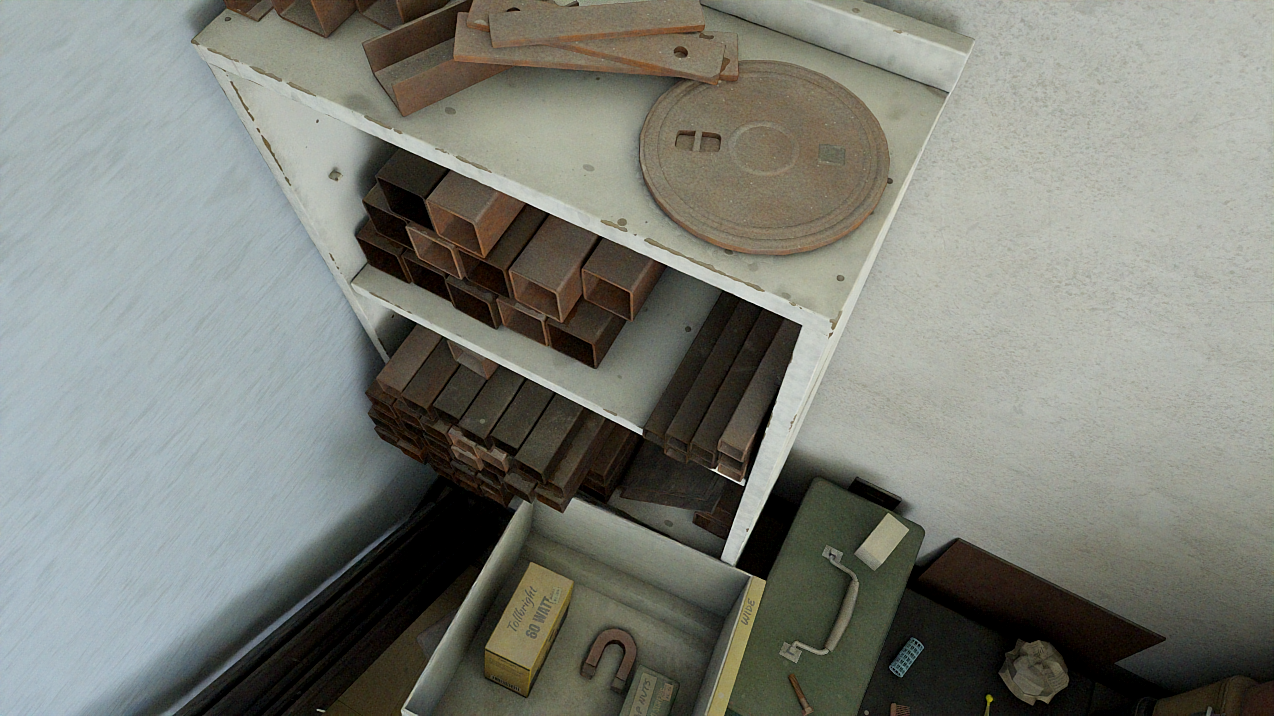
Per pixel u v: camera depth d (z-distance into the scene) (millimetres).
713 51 577
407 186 759
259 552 1064
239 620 1091
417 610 1240
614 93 595
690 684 1110
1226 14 492
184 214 720
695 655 1136
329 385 1044
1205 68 522
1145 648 1209
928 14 586
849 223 525
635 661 1119
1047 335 792
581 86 598
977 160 667
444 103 592
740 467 751
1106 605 1182
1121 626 1197
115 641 882
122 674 917
